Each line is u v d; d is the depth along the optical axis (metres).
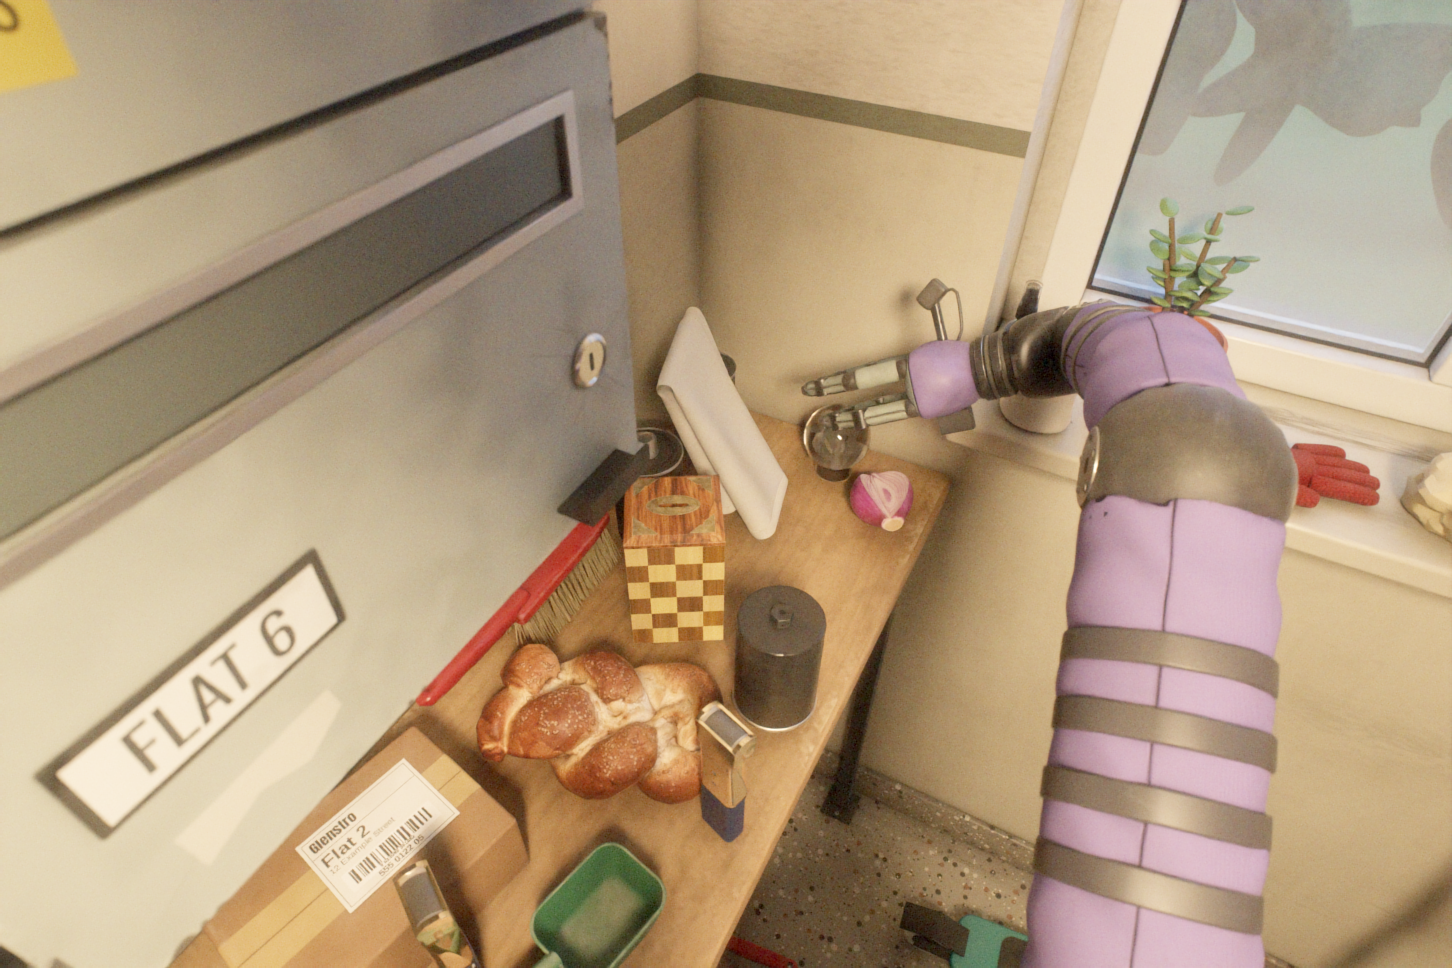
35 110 0.176
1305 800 1.083
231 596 0.261
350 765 0.340
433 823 0.629
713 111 0.905
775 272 0.990
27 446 0.197
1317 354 0.882
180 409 0.228
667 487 0.800
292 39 0.220
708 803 0.682
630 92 0.790
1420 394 0.854
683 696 0.747
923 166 0.832
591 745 0.710
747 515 0.918
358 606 0.314
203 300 0.224
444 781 0.655
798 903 1.430
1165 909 0.335
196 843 0.280
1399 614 0.872
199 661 0.255
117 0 0.183
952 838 1.515
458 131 0.282
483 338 0.329
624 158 0.817
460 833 0.624
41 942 0.241
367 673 0.331
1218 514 0.378
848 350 1.007
